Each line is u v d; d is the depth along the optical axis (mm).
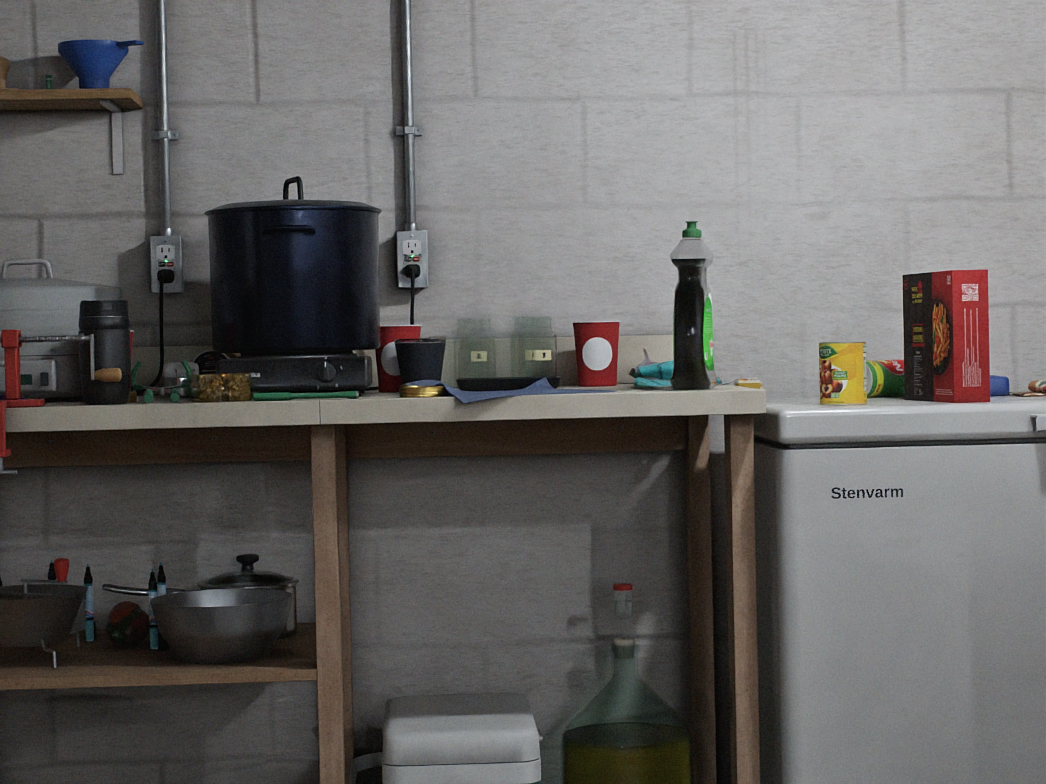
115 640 3477
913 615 3184
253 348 3314
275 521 3767
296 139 3752
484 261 3775
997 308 3825
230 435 3711
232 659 3292
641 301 3791
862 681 3182
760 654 3378
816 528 3173
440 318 3773
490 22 3765
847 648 3180
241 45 3743
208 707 3769
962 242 3819
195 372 3533
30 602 3292
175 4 3735
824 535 3174
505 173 3773
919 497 3180
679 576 3807
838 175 3804
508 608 3792
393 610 3782
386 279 3767
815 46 3796
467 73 3765
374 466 3774
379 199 3762
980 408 3180
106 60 3606
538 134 3774
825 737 3182
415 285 3720
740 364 3803
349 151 3758
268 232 3297
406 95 3731
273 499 3766
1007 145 3819
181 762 3769
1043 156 3823
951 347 3235
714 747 3743
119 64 3733
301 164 3754
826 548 3175
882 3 3801
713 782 3745
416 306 3771
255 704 3773
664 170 3788
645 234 3789
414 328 3538
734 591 3249
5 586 3470
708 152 3791
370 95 3757
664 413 3170
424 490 3779
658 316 3794
